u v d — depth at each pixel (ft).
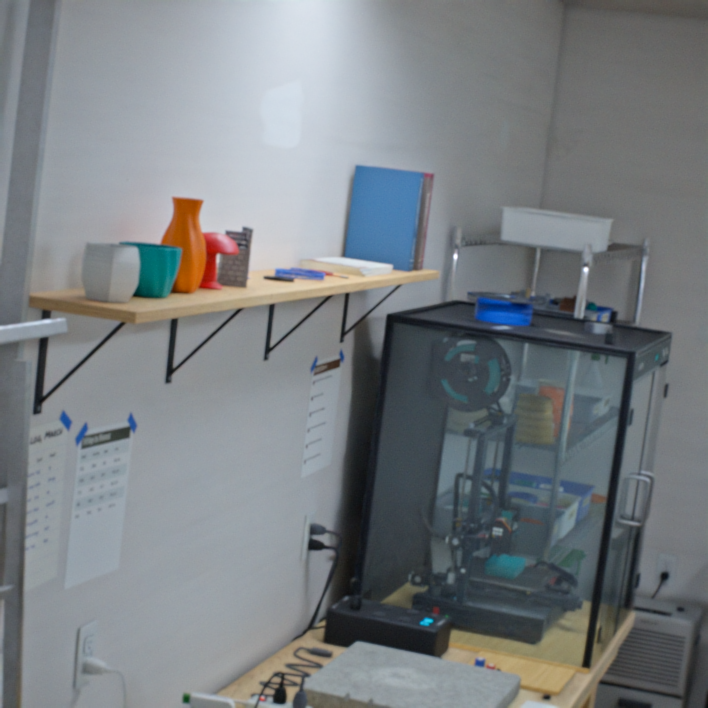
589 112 19.669
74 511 9.390
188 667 11.406
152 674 10.817
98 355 9.396
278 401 12.327
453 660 13.305
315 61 11.969
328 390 13.386
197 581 11.334
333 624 13.316
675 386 19.610
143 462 10.201
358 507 14.678
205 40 10.105
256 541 12.330
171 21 9.609
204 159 10.378
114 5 8.903
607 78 19.568
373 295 14.150
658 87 19.387
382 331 14.557
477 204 17.053
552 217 16.219
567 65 19.697
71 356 9.082
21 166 7.974
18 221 8.002
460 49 15.578
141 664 10.621
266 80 11.142
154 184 9.748
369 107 13.289
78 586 9.582
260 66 11.003
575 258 19.865
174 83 9.786
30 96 7.931
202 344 10.256
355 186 13.035
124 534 10.089
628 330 14.963
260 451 12.125
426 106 14.796
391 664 12.543
